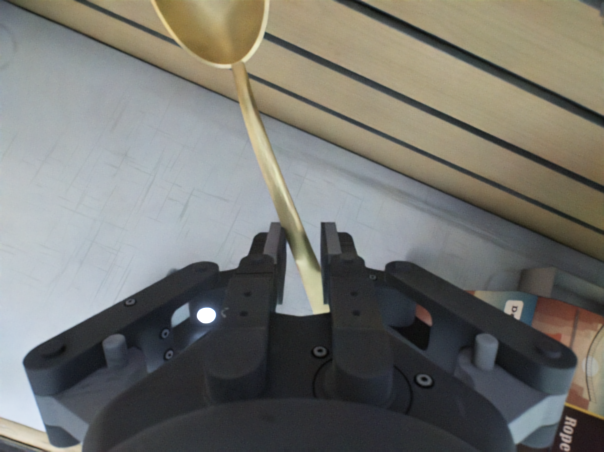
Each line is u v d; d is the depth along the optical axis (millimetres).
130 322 99
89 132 441
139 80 461
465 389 79
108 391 87
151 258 428
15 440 380
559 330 211
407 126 391
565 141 323
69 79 448
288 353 89
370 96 366
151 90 461
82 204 426
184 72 459
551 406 87
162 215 438
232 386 72
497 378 91
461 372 94
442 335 108
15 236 410
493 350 91
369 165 490
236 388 72
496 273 493
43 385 85
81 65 453
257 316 93
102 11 403
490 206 494
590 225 454
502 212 497
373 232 476
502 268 495
